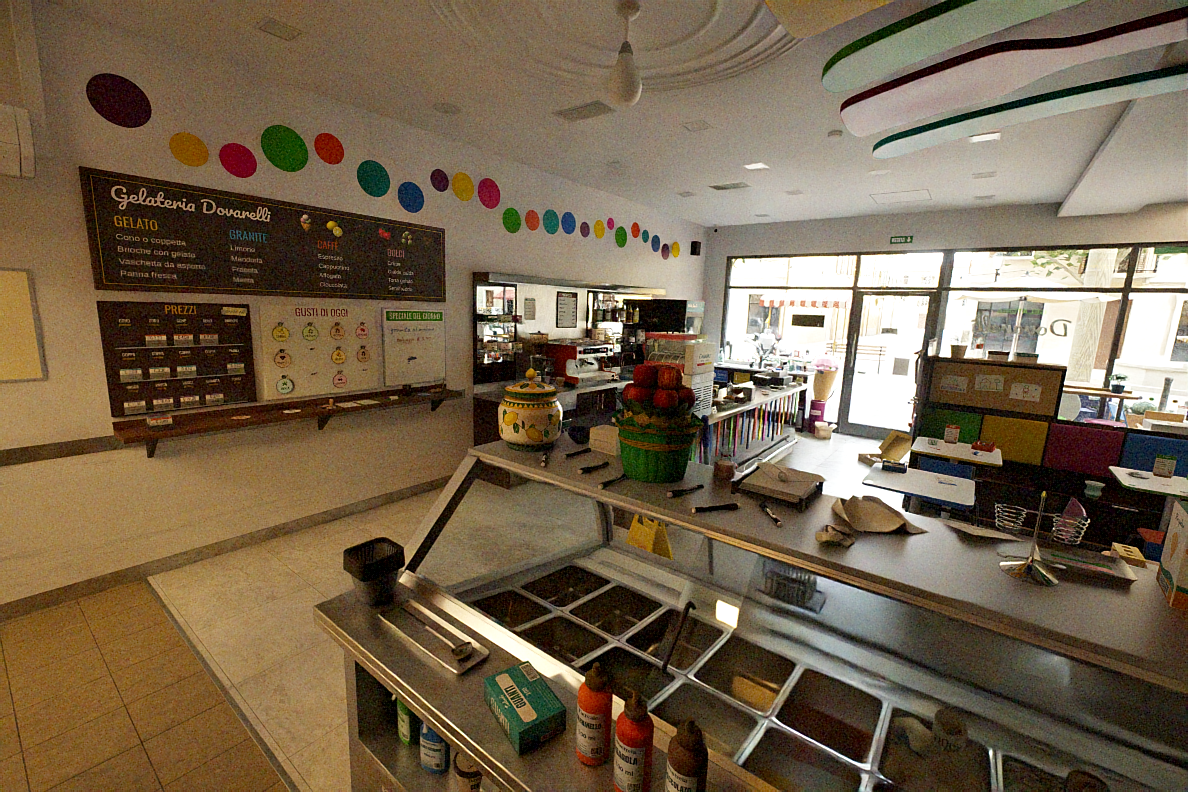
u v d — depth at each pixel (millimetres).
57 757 1949
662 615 1891
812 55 2812
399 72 3215
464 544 3783
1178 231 5432
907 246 6947
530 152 4805
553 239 5714
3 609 2720
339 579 3251
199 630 2711
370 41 2841
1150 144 3514
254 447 3583
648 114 3756
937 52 2171
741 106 3546
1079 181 4613
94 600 2937
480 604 1823
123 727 2094
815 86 3193
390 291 4206
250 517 3623
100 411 2923
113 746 2005
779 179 5437
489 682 1088
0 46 2465
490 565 3494
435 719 1080
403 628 1334
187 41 2919
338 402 3995
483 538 3890
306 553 3564
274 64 3169
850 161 4712
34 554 2788
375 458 4336
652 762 973
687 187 5945
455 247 4693
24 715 2134
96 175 2760
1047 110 2824
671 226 7730
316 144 3635
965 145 4165
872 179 5299
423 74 3231
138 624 2741
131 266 2921
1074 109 2820
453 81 3317
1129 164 3964
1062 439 4396
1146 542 3058
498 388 5328
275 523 3763
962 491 3160
